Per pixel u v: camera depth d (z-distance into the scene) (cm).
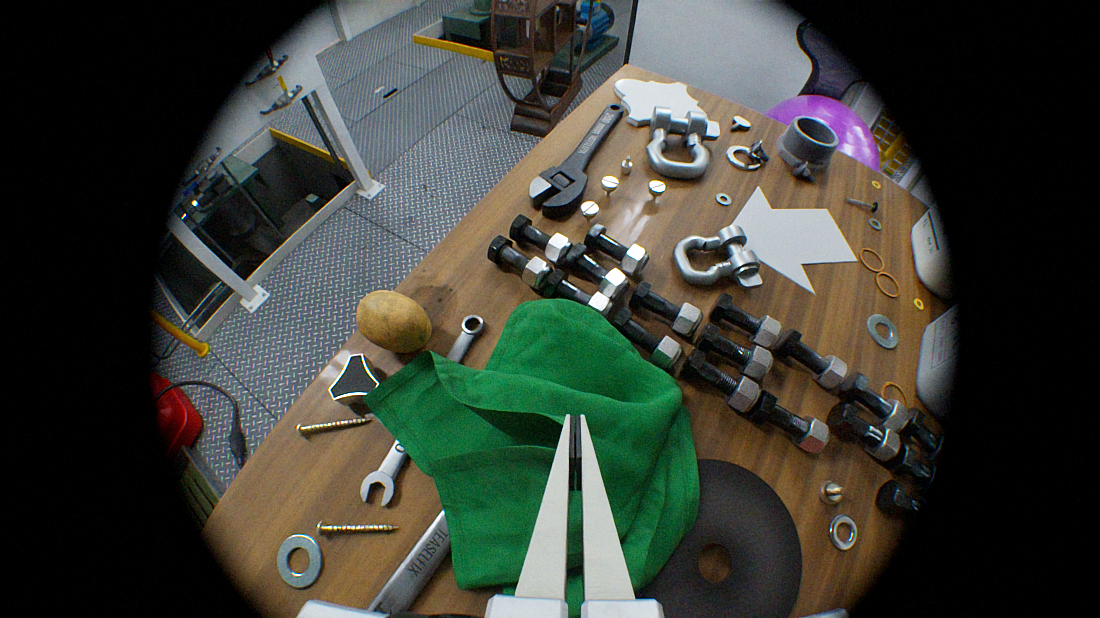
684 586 19.2
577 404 21.4
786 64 122.9
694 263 30.3
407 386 24.0
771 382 25.6
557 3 138.2
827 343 27.1
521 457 17.5
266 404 110.1
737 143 38.2
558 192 32.4
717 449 23.5
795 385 25.5
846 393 23.8
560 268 29.9
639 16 138.6
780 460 23.1
